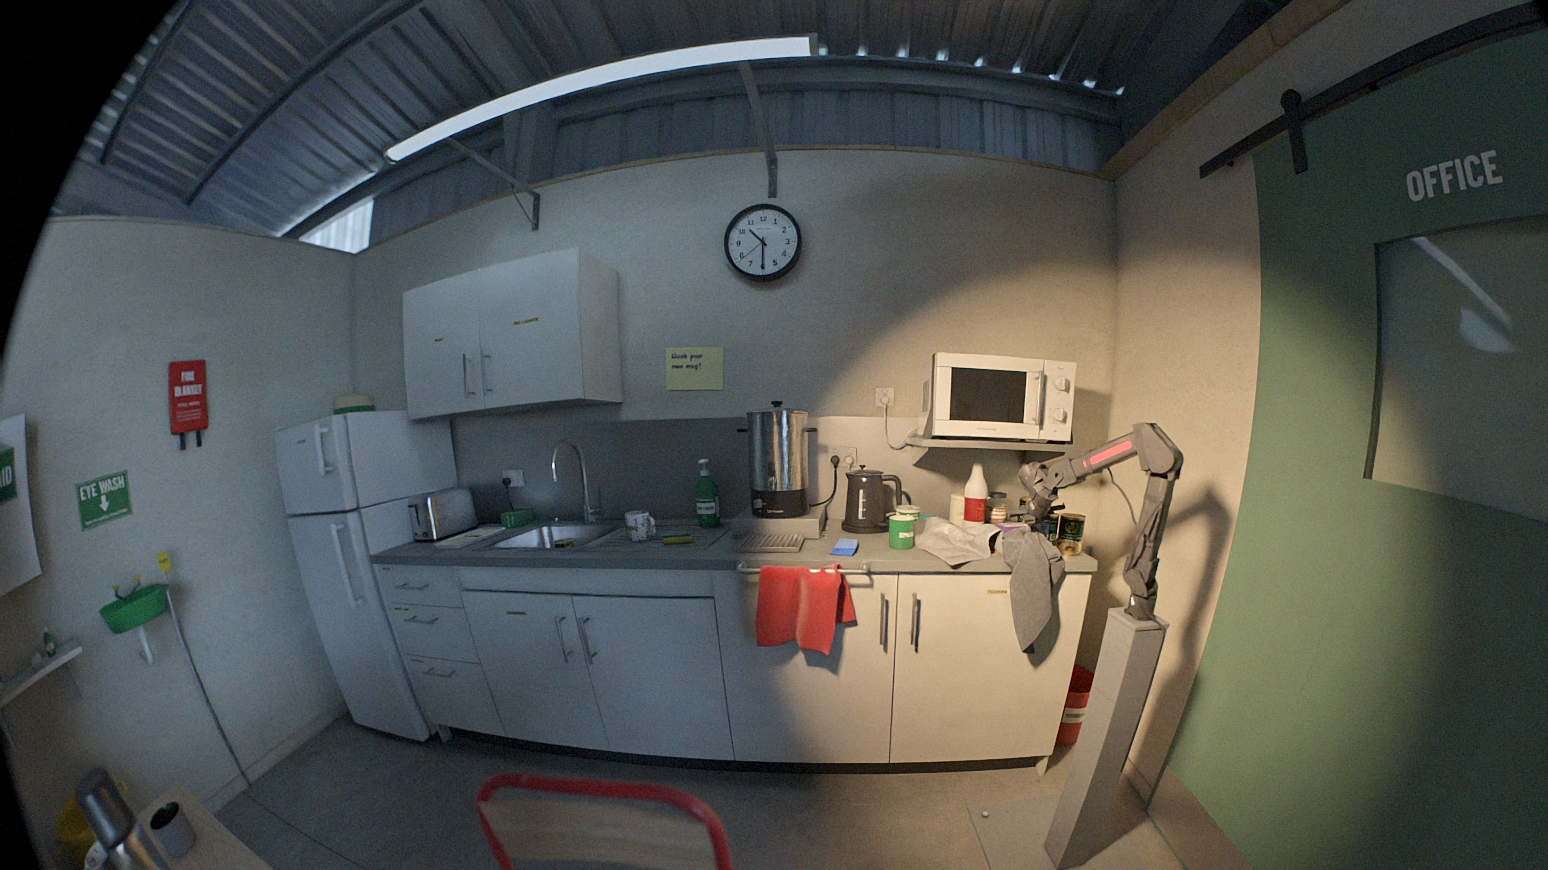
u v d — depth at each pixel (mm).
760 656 1315
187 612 677
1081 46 1222
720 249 1466
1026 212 1434
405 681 1340
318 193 1256
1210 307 1043
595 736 1409
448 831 1062
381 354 1487
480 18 753
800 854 1203
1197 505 1187
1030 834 1243
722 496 1737
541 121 1283
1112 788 1014
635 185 1370
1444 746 387
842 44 1356
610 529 1623
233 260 653
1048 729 1422
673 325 1545
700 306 1528
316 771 1078
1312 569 744
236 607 927
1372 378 556
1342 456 655
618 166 1333
